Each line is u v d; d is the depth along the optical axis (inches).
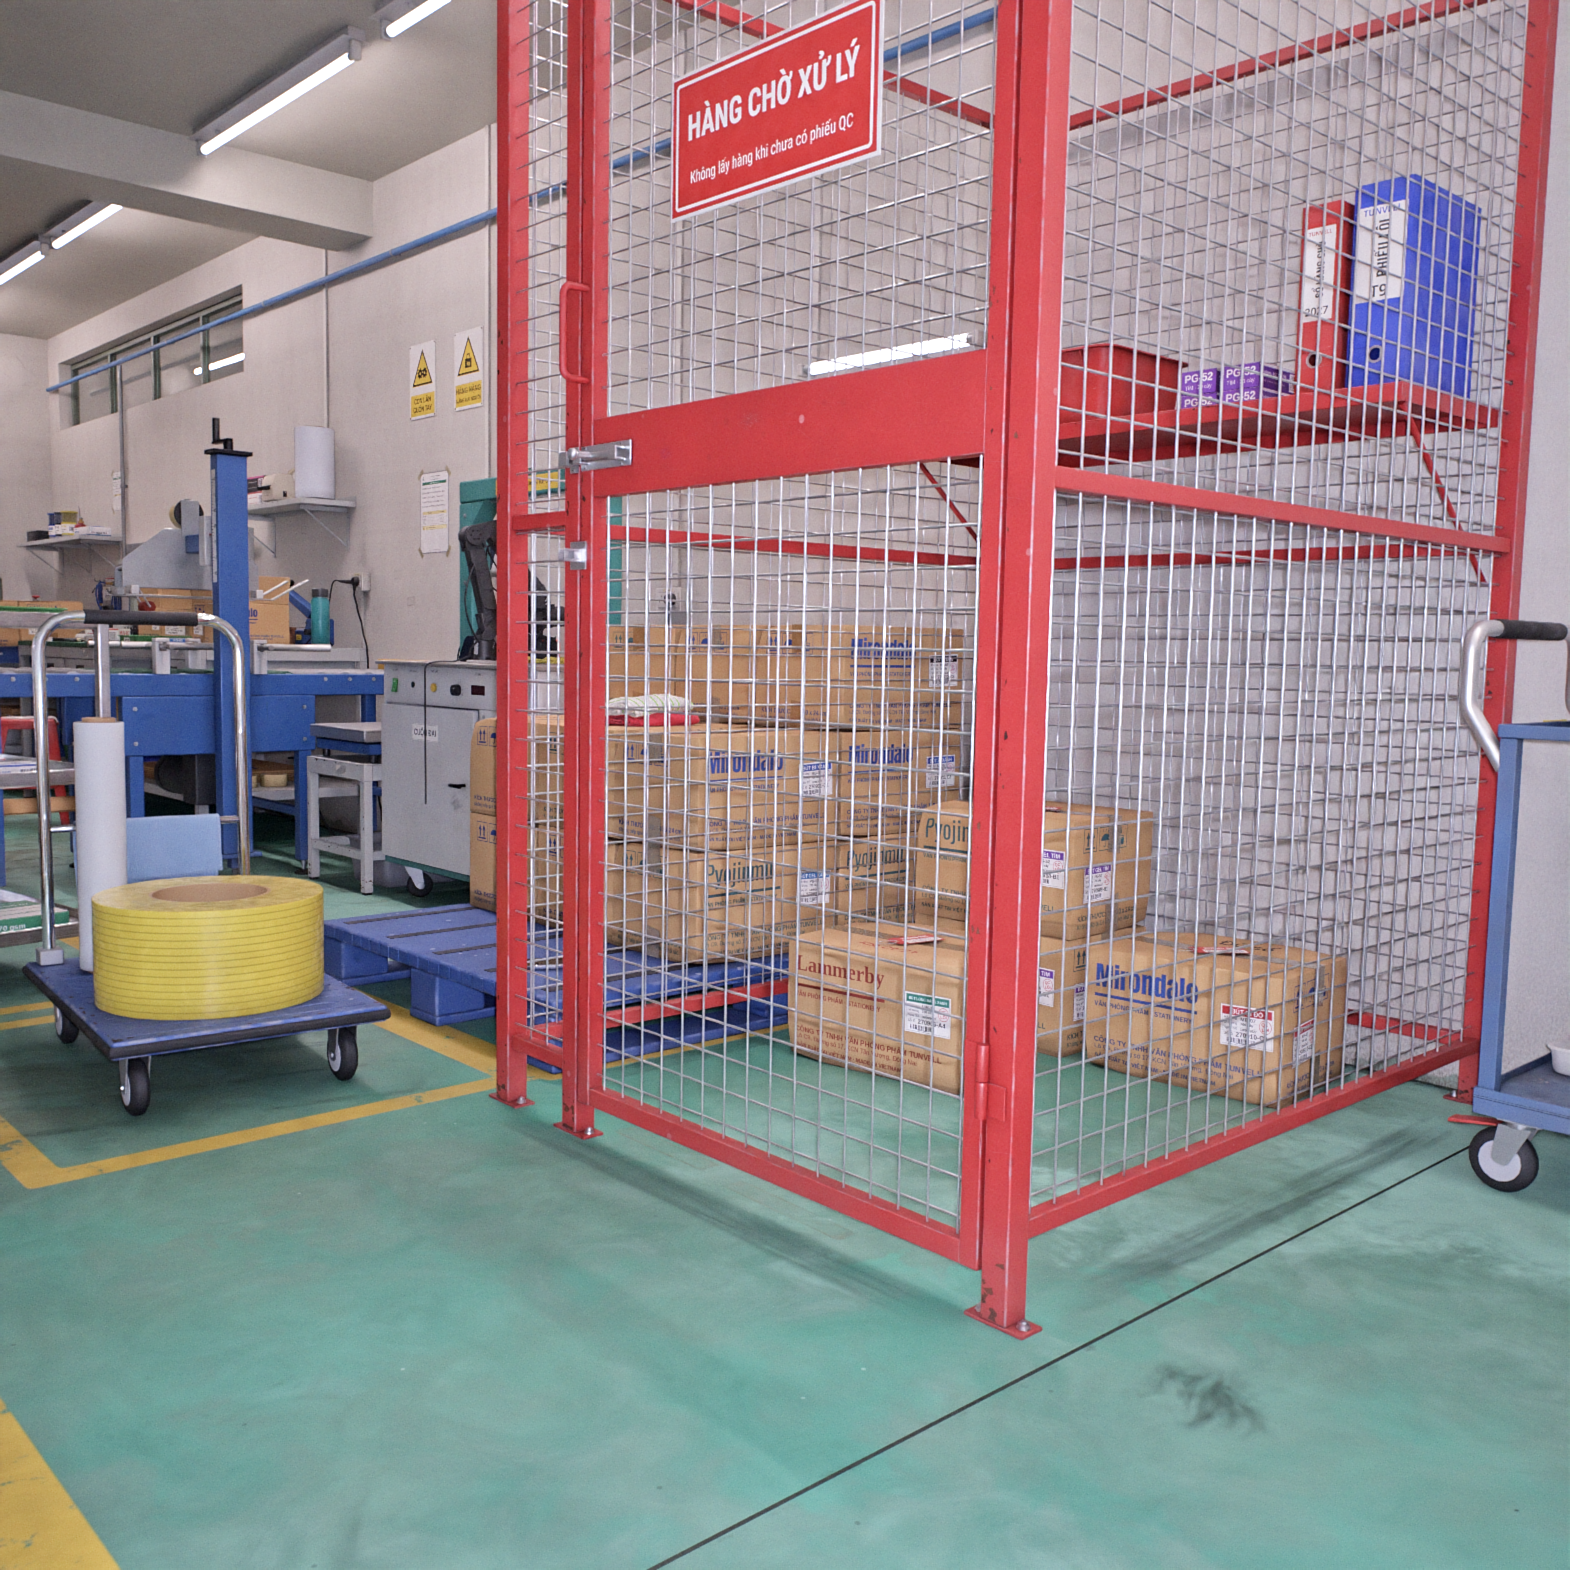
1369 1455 58.03
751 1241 77.85
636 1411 60.34
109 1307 68.82
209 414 278.05
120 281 291.37
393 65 179.64
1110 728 126.44
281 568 257.20
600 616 90.35
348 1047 103.51
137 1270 72.90
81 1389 61.28
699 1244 77.34
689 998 111.13
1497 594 101.05
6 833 232.29
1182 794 75.73
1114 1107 102.06
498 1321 68.13
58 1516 52.42
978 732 67.28
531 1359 64.56
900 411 70.02
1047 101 62.75
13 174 198.83
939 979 104.42
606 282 88.65
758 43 76.42
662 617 176.43
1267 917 118.68
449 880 192.99
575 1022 93.38
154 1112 97.19
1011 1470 56.49
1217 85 116.17
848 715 127.50
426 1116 97.40
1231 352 115.96
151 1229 77.98
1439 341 95.84
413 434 219.71
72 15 166.87
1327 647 113.74
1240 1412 61.15
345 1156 89.56
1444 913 107.98
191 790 191.18
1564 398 100.14
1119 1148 93.60
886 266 146.37
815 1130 96.01
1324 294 95.51
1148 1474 56.39
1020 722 65.43
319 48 173.38
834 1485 55.26
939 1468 56.54
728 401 79.37
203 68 181.68
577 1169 88.07
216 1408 59.97
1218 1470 56.76
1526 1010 103.98
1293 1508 54.31
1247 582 118.55
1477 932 103.19
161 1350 64.76
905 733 132.42
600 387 88.97
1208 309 119.96
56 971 111.96
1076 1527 52.88
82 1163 87.55
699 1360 64.75
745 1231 79.17
